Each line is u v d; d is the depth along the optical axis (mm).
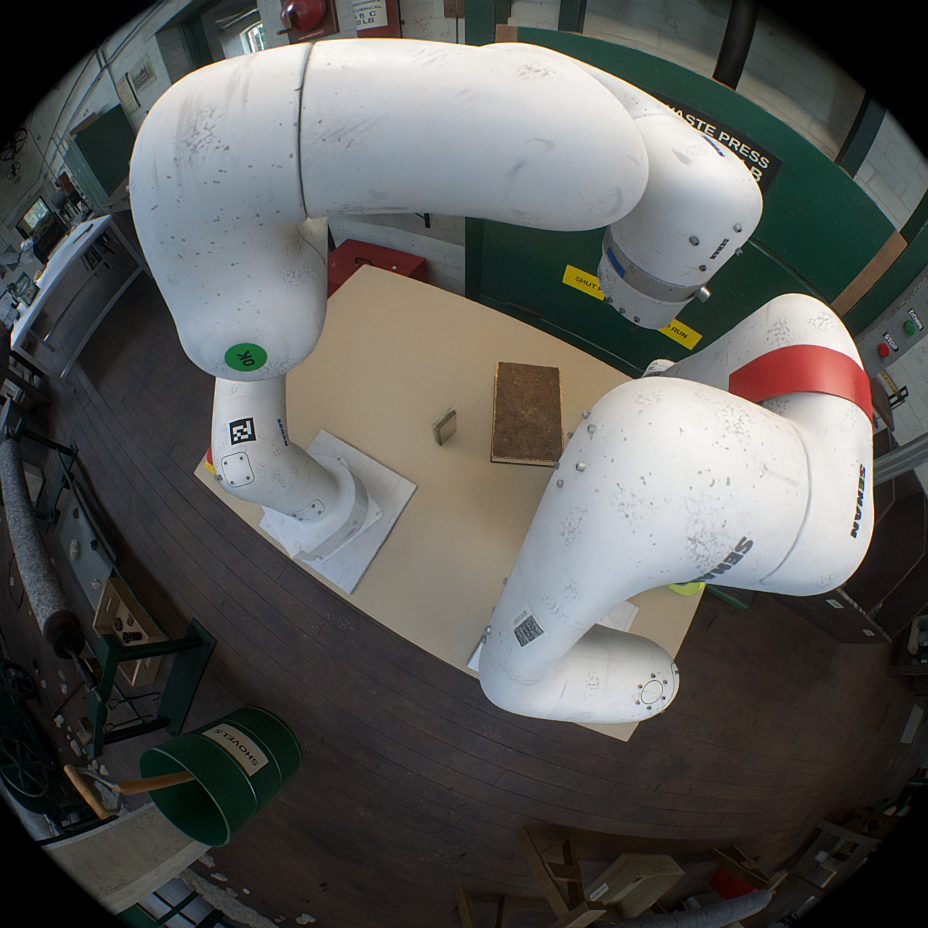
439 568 520
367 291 685
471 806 1011
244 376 146
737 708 1073
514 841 936
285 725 1098
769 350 122
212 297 104
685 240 126
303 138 59
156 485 1426
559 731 1116
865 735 743
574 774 1047
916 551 525
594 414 122
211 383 1596
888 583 660
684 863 748
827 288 283
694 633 1210
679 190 102
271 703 1141
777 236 289
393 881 835
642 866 717
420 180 85
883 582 698
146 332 1775
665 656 227
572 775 1046
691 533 93
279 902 663
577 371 619
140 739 984
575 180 87
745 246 335
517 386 575
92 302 2056
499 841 939
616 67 199
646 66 175
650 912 585
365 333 649
